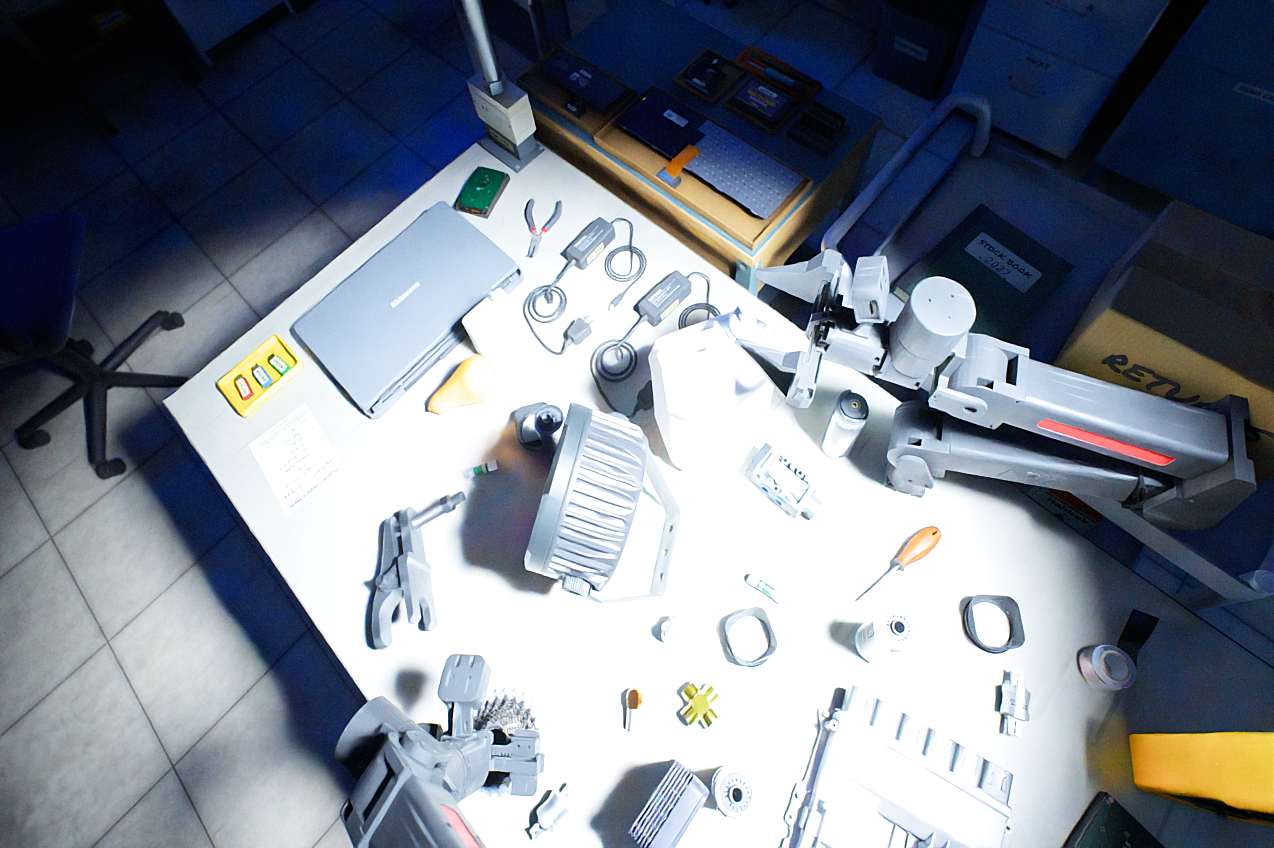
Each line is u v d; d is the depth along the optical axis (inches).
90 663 63.47
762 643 30.56
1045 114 74.86
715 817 27.63
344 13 108.09
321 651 61.83
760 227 38.92
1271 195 64.82
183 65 100.44
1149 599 29.84
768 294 53.38
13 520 71.24
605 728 29.57
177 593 65.77
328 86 99.93
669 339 30.09
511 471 35.68
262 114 98.35
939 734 26.76
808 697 29.35
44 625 65.63
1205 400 28.96
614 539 25.01
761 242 38.56
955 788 25.92
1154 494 25.10
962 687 28.93
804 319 73.22
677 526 32.88
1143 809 26.47
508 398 37.74
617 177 44.06
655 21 48.84
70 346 76.65
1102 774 27.07
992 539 31.65
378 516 35.23
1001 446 27.49
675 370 28.47
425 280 40.65
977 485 32.91
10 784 59.41
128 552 68.29
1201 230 30.44
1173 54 62.94
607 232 41.21
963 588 30.78
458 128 92.86
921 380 24.63
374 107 96.70
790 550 32.36
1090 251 36.62
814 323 25.59
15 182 95.85
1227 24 59.15
